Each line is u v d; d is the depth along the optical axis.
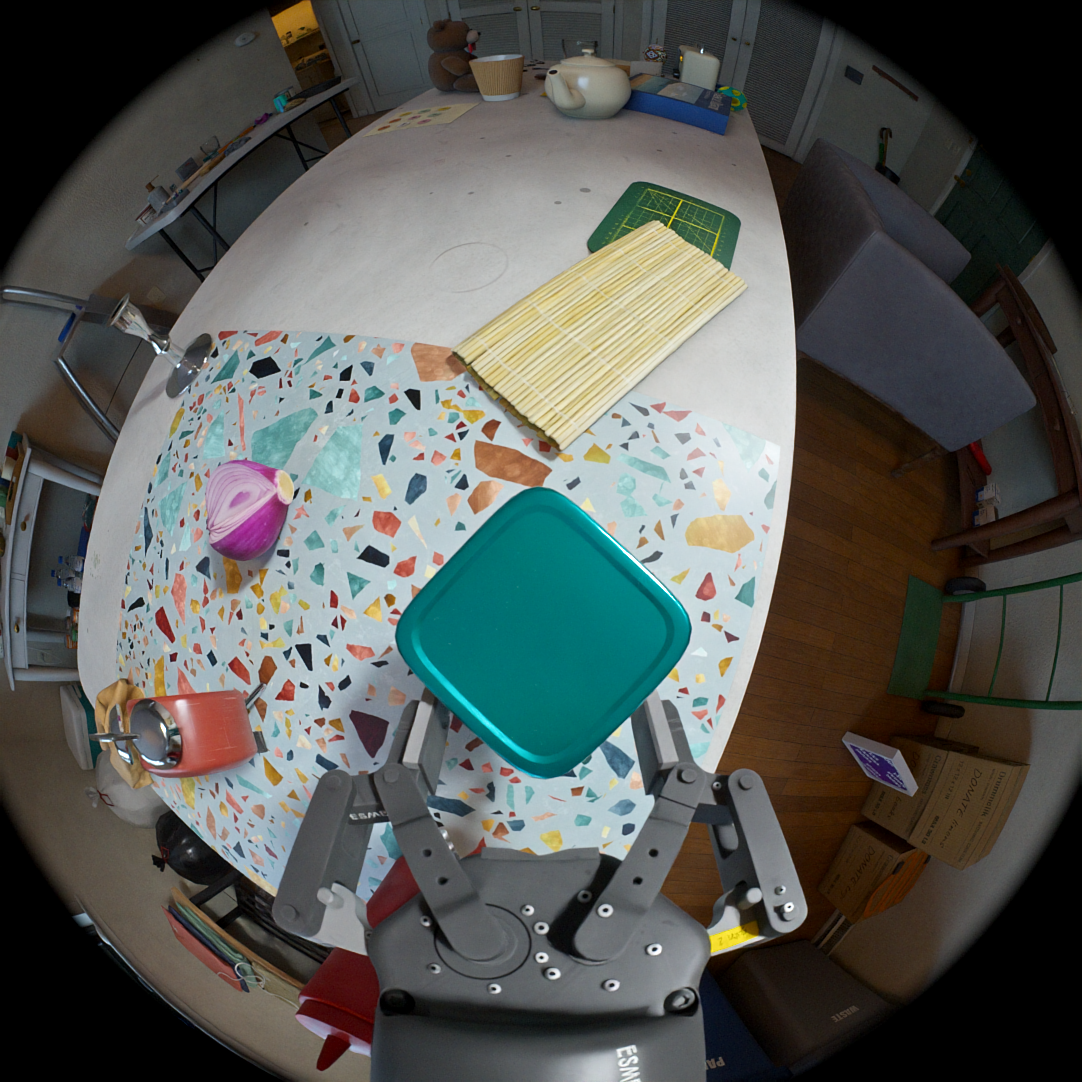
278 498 0.217
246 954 0.373
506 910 0.064
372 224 0.318
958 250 0.386
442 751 0.131
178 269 0.968
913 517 0.947
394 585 0.247
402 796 0.093
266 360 0.289
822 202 0.498
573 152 0.332
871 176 0.418
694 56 0.273
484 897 0.067
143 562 0.263
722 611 0.234
